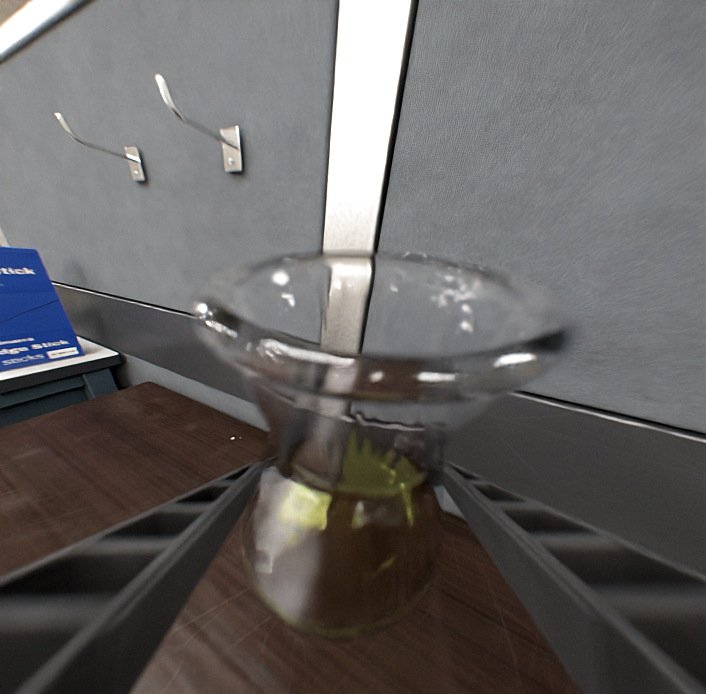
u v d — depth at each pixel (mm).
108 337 508
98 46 246
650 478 177
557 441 196
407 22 143
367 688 155
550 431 195
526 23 126
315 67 173
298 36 170
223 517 56
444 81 147
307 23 165
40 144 354
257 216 241
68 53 266
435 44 143
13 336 391
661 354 151
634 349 156
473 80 142
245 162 224
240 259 272
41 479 273
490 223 163
